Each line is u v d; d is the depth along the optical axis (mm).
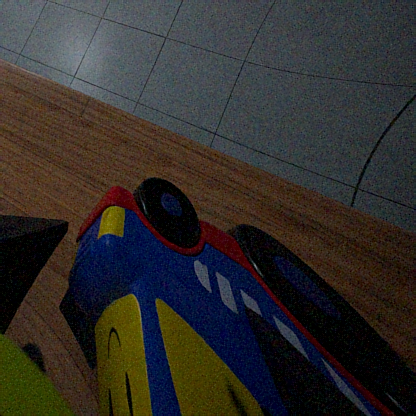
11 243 79
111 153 326
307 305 109
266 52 1153
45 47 1426
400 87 1057
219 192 289
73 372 290
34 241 93
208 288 95
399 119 1037
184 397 77
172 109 1186
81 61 1354
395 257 265
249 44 1176
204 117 1145
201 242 108
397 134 1029
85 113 347
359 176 1013
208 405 79
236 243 117
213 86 1168
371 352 110
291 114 1078
